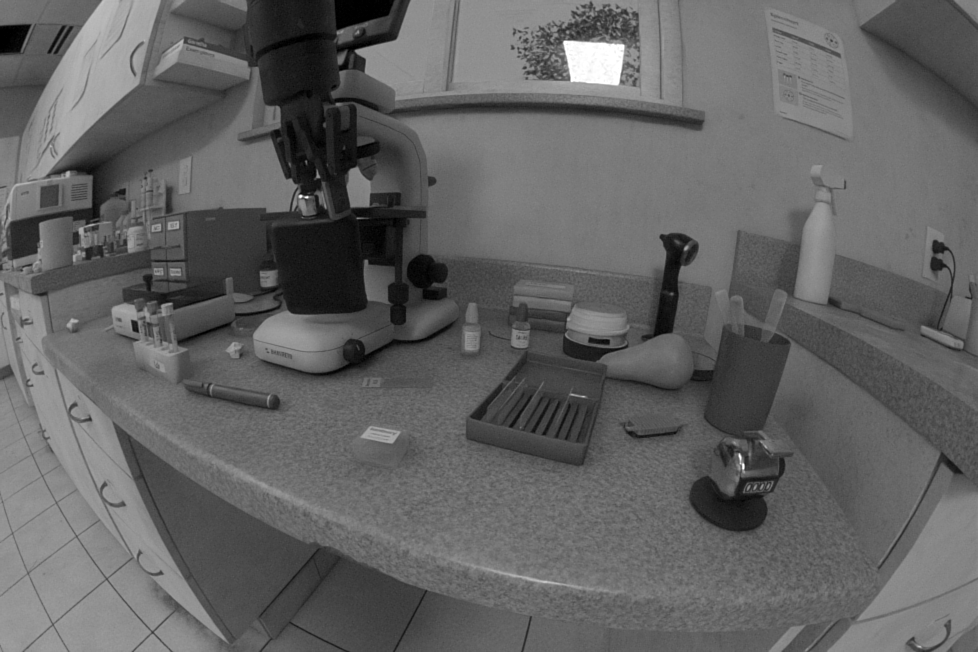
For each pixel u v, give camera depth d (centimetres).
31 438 95.5
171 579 50.9
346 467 26.2
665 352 41.1
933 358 22.1
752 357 30.3
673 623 16.8
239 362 42.5
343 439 29.7
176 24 54.5
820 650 18.5
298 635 70.7
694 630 16.6
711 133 59.6
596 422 35.5
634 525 22.1
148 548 49.8
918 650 12.2
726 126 58.2
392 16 33.1
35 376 64.0
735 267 64.2
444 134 73.0
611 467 28.4
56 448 76.3
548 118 67.2
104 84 57.7
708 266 67.2
